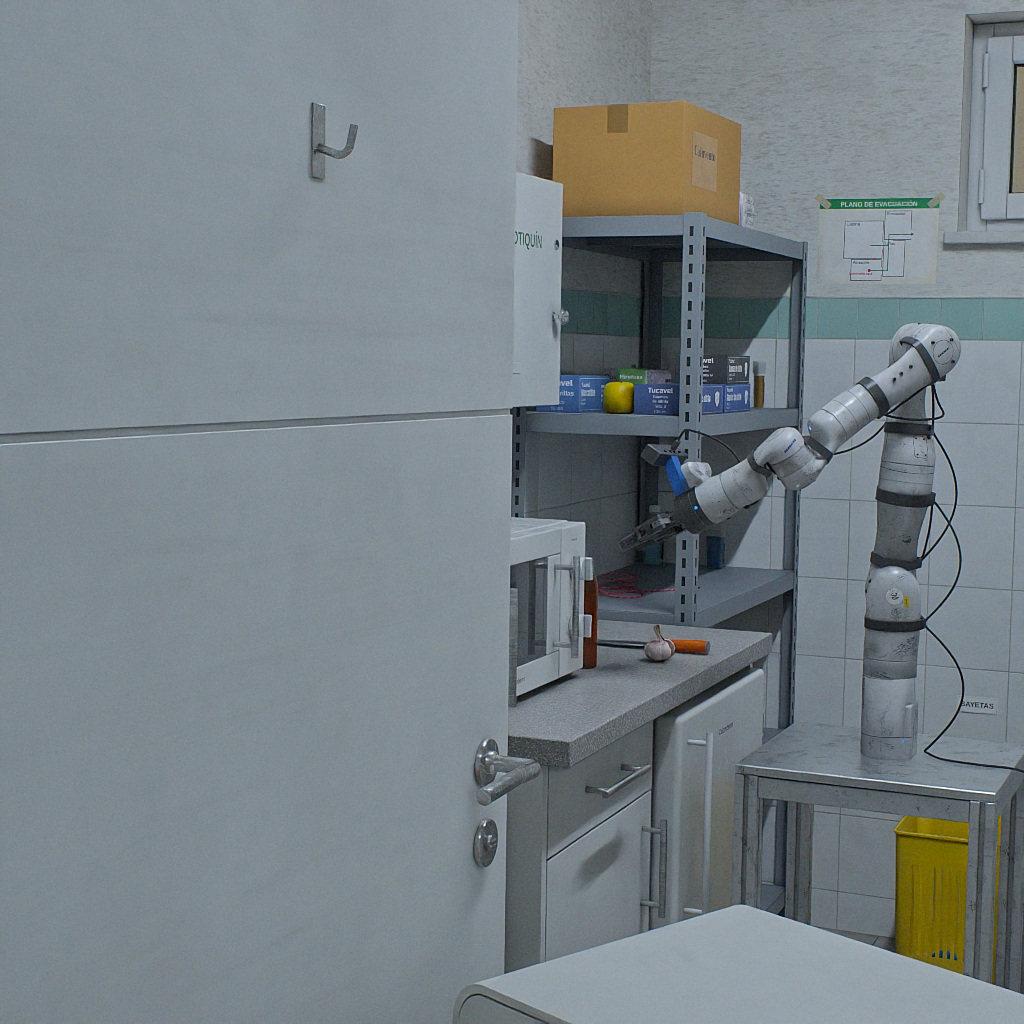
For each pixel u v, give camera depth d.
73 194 1.130
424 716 1.650
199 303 1.269
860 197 4.302
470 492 1.722
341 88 1.446
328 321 1.445
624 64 4.312
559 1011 1.537
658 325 4.518
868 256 4.305
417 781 1.643
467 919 1.765
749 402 4.055
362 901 1.551
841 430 2.876
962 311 4.224
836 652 4.410
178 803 1.275
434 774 1.676
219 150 1.284
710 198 3.766
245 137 1.315
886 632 2.963
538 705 2.732
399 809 1.610
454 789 1.721
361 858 1.545
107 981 1.205
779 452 2.851
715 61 4.423
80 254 1.139
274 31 1.346
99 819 1.188
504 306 1.777
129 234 1.187
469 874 1.764
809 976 1.635
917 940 4.282
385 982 1.601
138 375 1.204
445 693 1.691
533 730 2.547
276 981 1.418
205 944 1.318
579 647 2.969
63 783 1.150
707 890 3.010
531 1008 1.549
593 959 1.672
